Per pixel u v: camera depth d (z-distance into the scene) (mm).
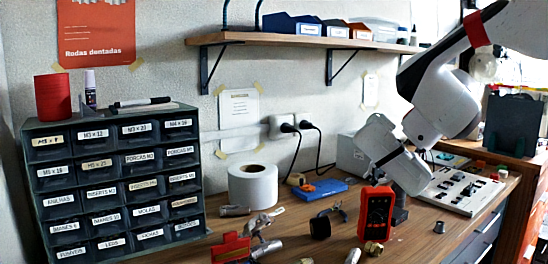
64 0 688
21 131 503
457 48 460
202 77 952
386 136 670
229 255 518
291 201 998
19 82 666
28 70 674
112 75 806
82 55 745
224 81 1008
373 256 691
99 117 606
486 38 417
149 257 683
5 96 616
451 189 1002
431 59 499
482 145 1377
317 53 1210
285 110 1169
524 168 1160
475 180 1067
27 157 531
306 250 729
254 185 918
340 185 1069
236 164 1025
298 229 827
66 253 578
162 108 687
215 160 1039
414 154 682
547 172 1273
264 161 1155
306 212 923
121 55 806
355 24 1105
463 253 909
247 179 914
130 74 835
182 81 928
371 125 677
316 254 712
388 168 683
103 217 618
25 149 521
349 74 1334
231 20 981
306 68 1192
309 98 1226
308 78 1206
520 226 1186
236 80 1032
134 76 842
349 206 954
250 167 1027
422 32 1630
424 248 704
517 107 1223
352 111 1386
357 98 1391
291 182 1125
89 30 742
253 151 1120
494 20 397
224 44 803
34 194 543
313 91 1232
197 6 908
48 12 675
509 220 1227
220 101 1008
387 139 671
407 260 664
